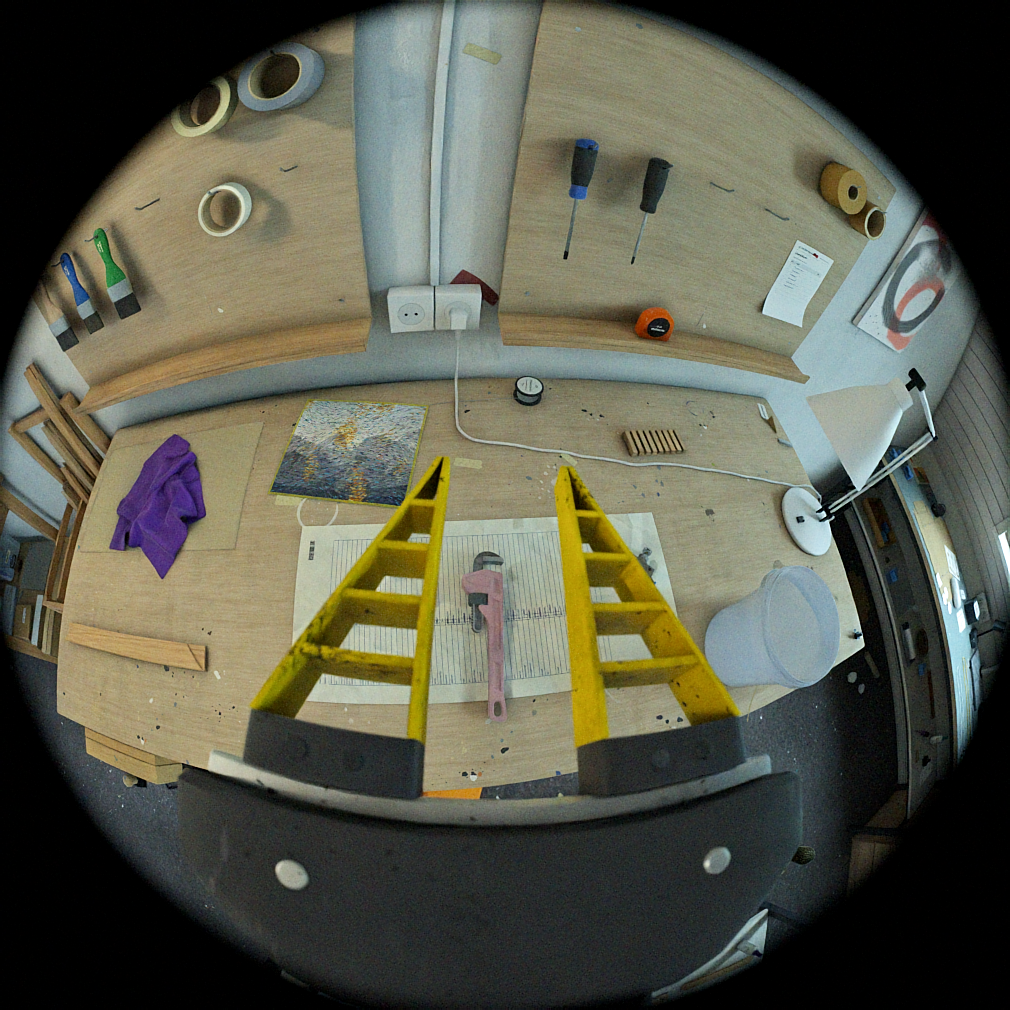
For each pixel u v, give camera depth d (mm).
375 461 688
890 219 336
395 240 506
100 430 624
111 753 317
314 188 363
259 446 679
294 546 592
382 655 70
